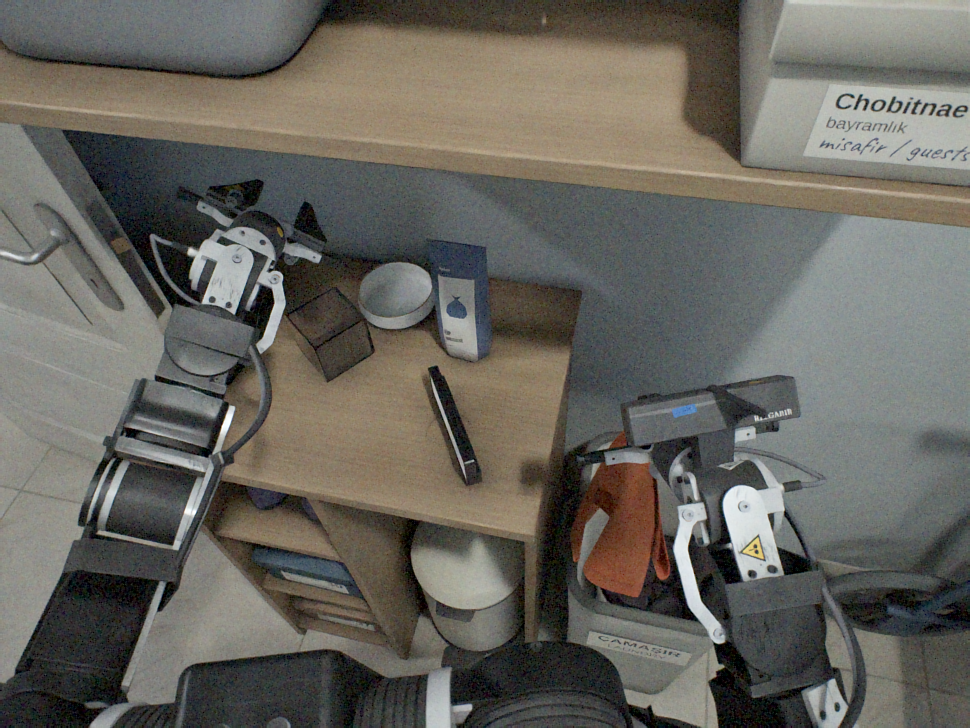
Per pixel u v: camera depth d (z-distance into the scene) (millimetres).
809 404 1136
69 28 541
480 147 483
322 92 536
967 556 1405
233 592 1661
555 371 929
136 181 1082
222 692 366
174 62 548
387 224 1029
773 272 932
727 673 513
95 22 529
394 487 835
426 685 396
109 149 1039
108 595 467
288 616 1477
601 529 1521
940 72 382
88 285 990
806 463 1274
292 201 1037
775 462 1295
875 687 1468
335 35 588
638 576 842
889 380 1047
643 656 1193
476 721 391
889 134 416
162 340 1056
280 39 536
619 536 810
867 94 400
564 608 1600
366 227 1045
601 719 377
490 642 1484
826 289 934
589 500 907
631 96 512
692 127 485
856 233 853
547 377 923
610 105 506
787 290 952
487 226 986
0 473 1894
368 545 1129
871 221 834
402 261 1020
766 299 974
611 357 1158
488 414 892
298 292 1041
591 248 973
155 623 1625
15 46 573
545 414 888
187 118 523
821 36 374
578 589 1068
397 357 957
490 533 813
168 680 1546
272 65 547
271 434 890
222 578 1683
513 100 516
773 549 465
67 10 525
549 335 967
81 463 1901
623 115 498
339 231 1066
